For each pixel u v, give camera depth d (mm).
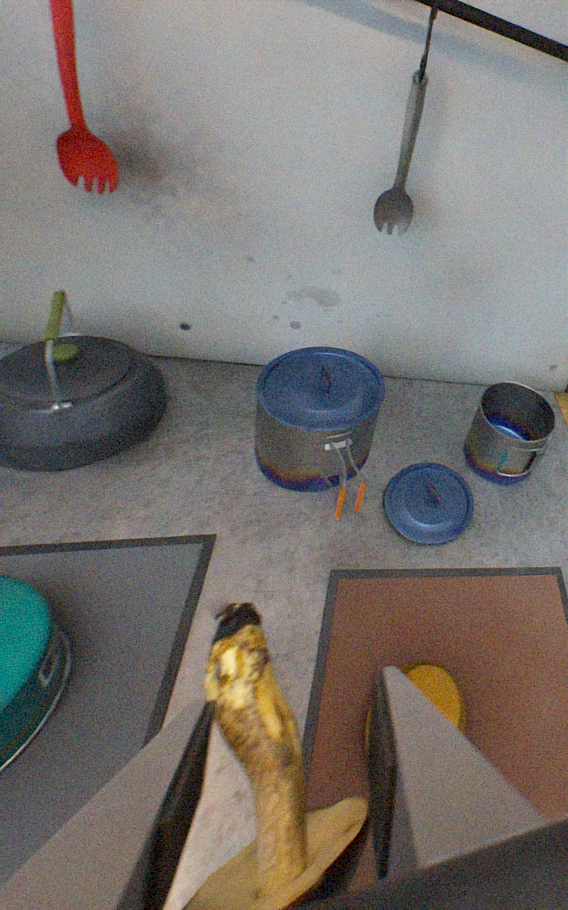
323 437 416
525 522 513
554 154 498
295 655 349
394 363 620
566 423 676
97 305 482
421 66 400
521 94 454
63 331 490
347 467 451
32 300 463
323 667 346
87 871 66
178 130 406
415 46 409
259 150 430
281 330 550
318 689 335
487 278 573
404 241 518
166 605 346
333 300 542
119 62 369
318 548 418
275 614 366
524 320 627
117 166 384
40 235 430
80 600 332
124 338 510
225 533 402
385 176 471
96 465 412
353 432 434
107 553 360
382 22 393
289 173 448
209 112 403
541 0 410
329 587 392
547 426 569
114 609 334
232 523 411
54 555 348
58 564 344
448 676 332
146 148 409
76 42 356
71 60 332
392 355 611
